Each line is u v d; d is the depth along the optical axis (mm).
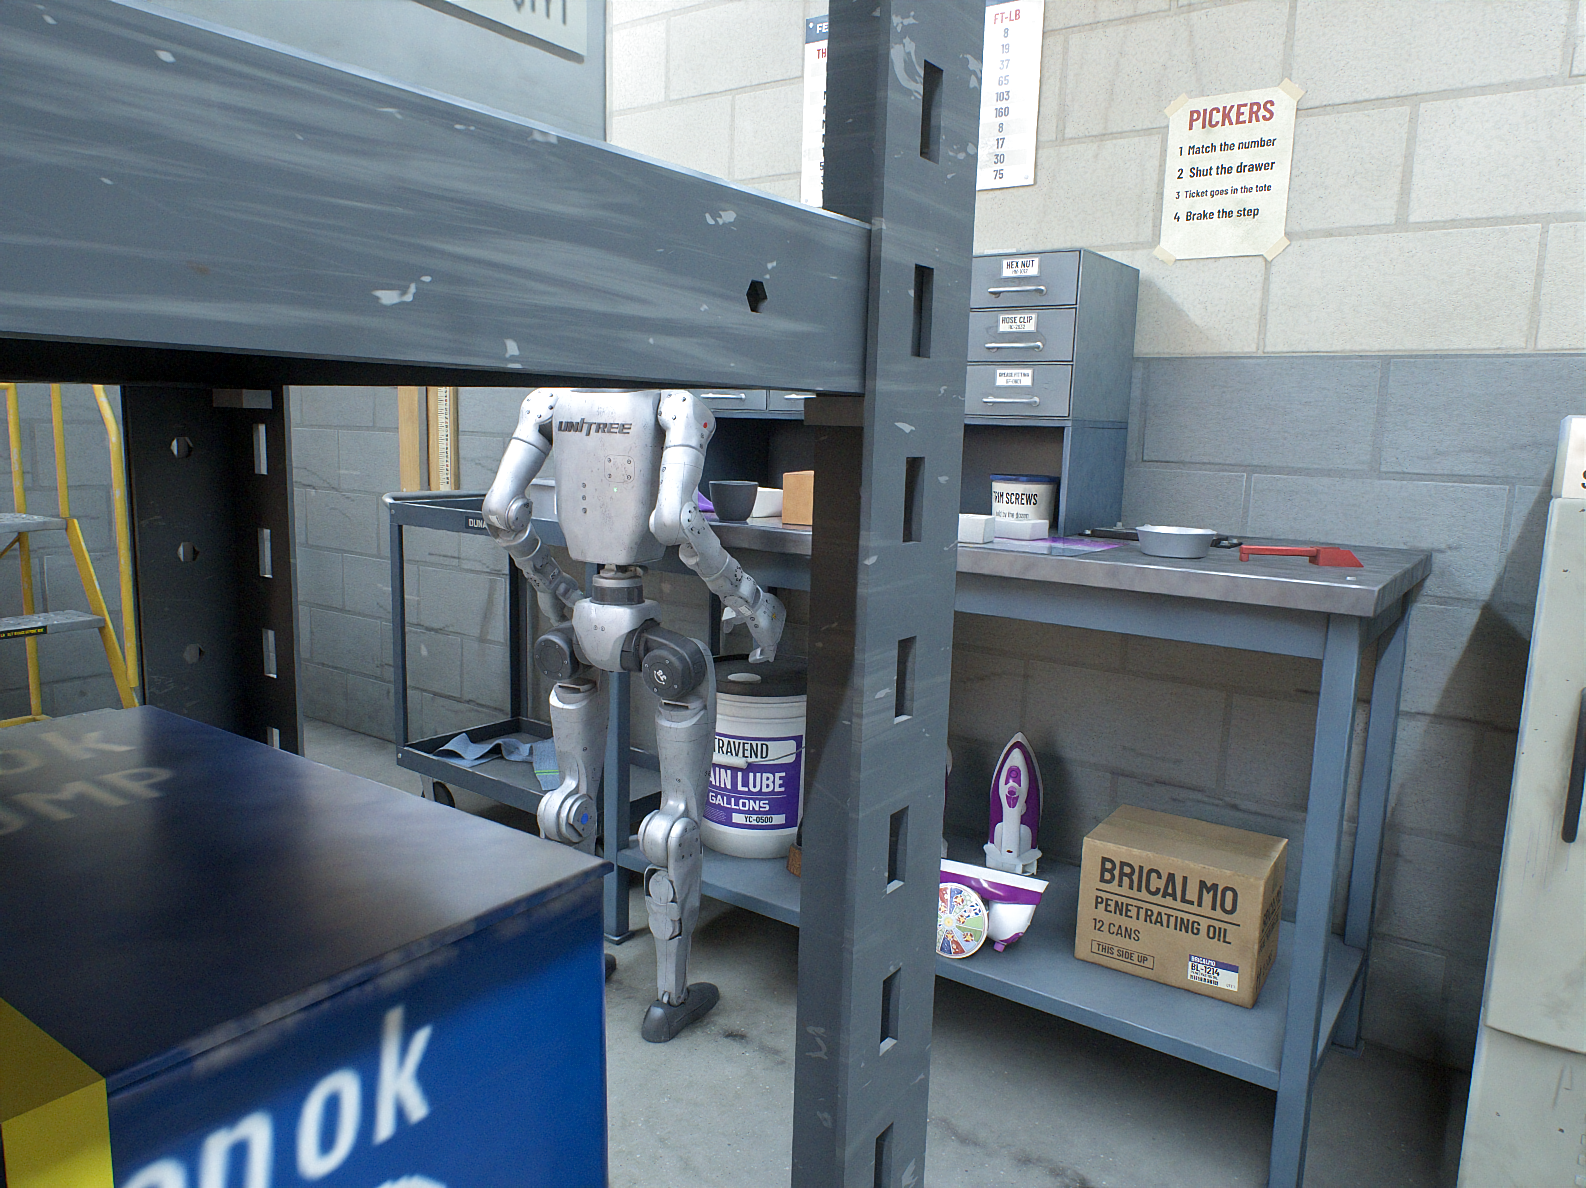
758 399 2269
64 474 3067
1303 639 1488
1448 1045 1944
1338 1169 1667
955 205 231
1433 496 1864
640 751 2918
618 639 1886
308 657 3901
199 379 403
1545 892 1285
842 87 251
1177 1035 1652
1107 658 2224
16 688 3413
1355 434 1922
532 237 146
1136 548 1767
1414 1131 1764
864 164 250
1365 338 1896
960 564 1716
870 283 212
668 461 1763
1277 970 1862
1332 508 1956
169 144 108
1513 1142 1352
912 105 213
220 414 412
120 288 106
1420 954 1954
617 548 1857
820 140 2465
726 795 2263
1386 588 1447
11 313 99
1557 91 1708
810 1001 286
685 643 1897
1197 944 1766
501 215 141
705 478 2442
